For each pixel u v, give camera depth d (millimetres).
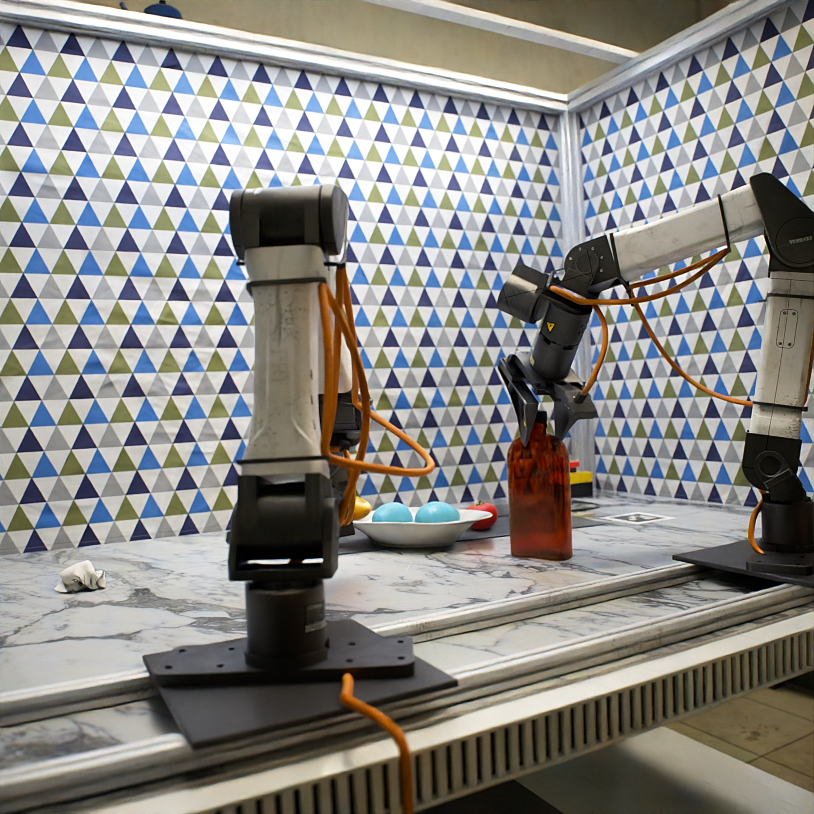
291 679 557
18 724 553
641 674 619
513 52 2683
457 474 1683
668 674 618
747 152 1410
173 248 1393
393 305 1612
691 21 3155
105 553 1239
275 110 1491
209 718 496
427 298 1652
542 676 609
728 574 926
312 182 1527
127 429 1350
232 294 1446
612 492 1748
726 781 1385
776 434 869
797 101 1311
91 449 1320
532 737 555
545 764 555
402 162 1627
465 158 1705
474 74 2599
